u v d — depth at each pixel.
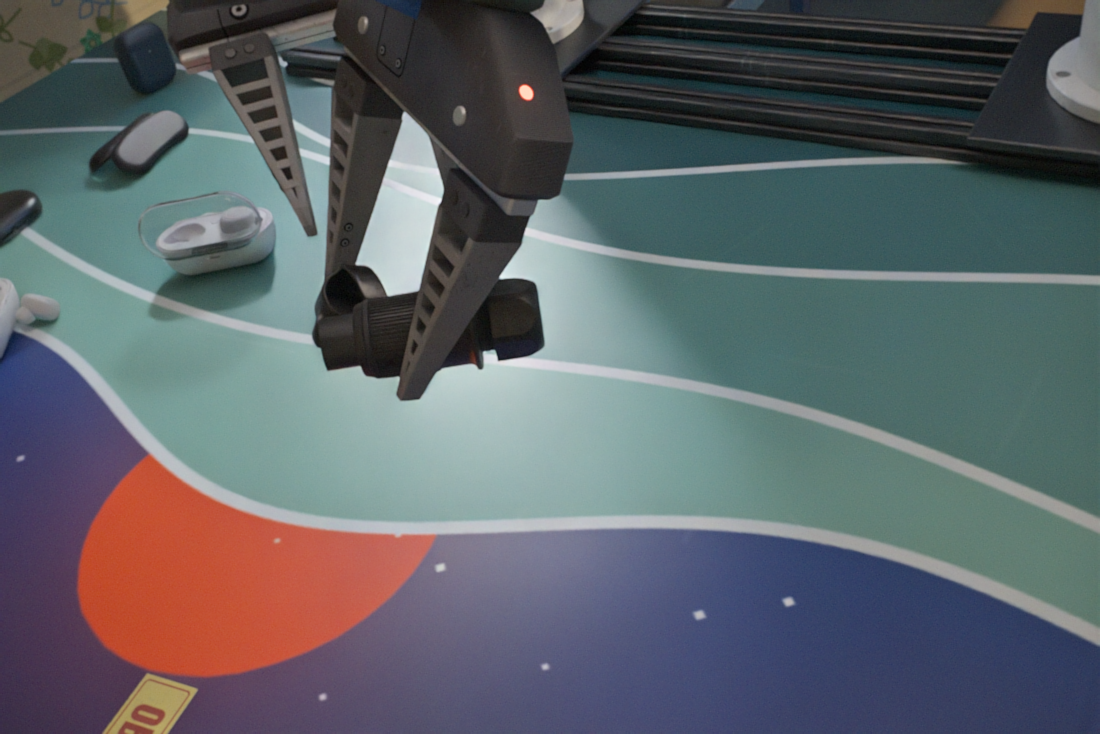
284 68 0.968
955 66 0.771
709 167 0.721
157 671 0.476
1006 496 0.473
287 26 0.431
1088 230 0.604
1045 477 0.477
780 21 0.827
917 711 0.403
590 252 0.668
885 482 0.490
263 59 0.422
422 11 0.330
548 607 0.468
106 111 0.960
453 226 0.339
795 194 0.680
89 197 0.838
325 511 0.535
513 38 0.306
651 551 0.482
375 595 0.489
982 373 0.533
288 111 0.423
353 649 0.468
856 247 0.628
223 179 0.824
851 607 0.443
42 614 0.513
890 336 0.564
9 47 1.014
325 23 0.432
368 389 0.602
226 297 0.697
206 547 0.529
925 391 0.530
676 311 0.610
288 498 0.546
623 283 0.638
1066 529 0.454
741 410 0.541
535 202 0.314
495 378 0.591
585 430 0.548
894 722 0.402
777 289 0.610
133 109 0.954
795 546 0.471
